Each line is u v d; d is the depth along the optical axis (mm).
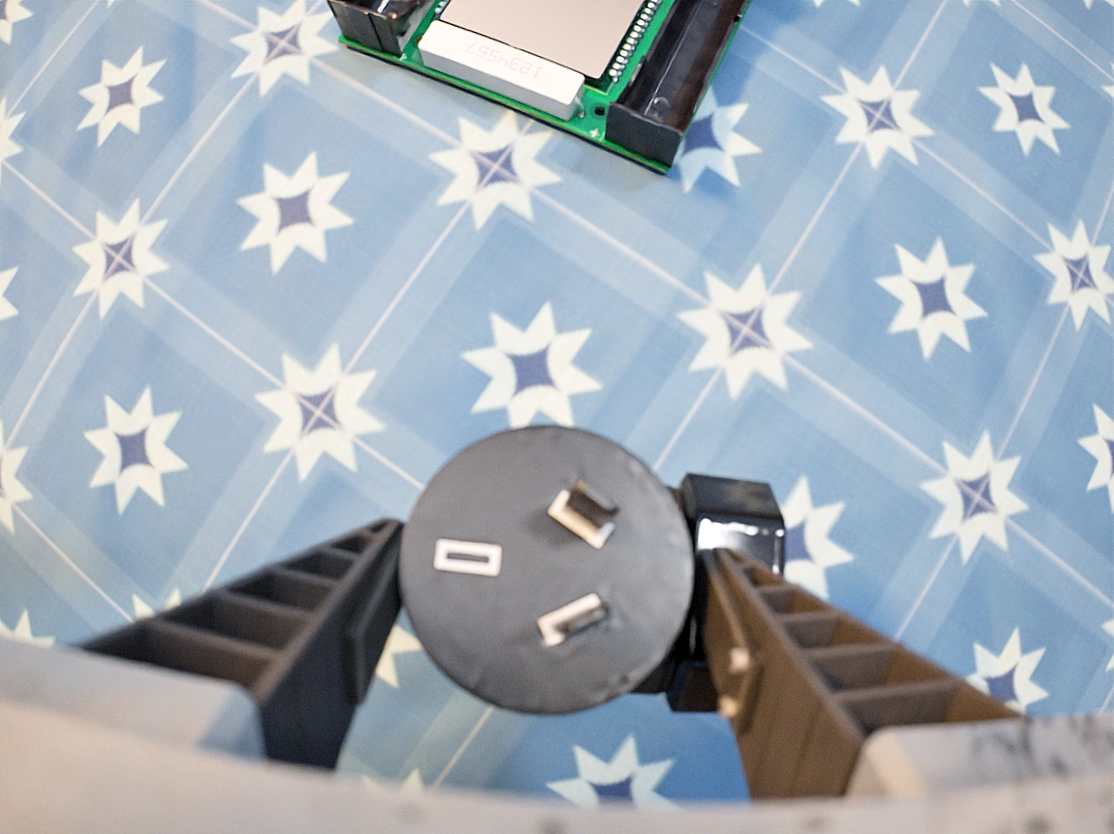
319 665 65
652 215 192
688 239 191
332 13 178
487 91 191
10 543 179
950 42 200
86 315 186
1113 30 204
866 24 200
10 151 192
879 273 191
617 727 178
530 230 191
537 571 92
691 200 192
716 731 178
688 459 185
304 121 193
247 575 75
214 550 180
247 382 185
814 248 192
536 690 88
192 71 195
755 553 112
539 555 93
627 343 188
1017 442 187
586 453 98
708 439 186
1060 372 190
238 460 183
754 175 194
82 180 191
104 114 193
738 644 80
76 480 181
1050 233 194
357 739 176
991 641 181
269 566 78
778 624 76
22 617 177
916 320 190
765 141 195
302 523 182
